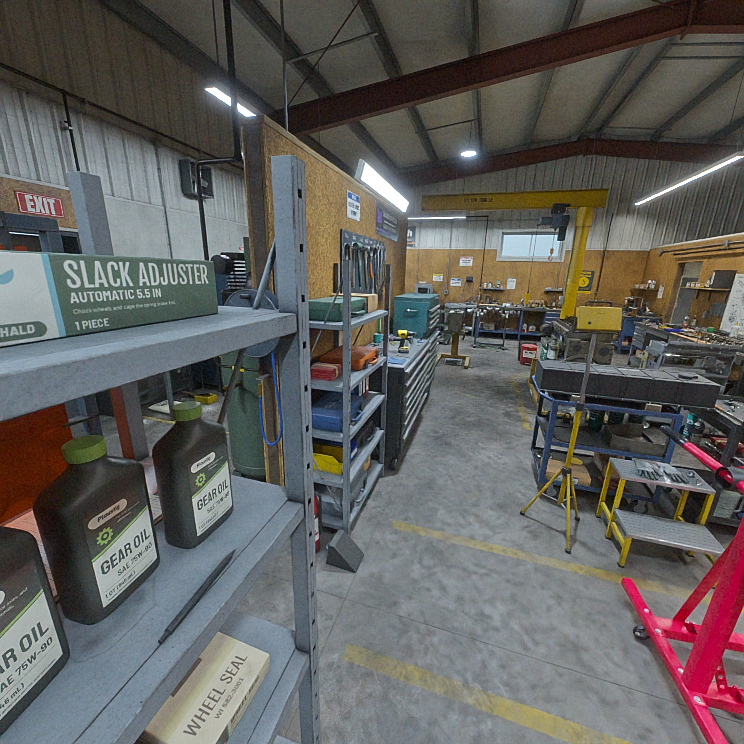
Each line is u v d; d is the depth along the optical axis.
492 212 9.510
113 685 0.352
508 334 10.192
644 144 8.115
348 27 4.344
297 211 0.504
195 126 4.748
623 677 1.557
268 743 0.600
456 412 4.473
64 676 0.359
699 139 7.876
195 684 0.644
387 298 2.588
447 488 2.888
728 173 7.892
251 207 1.837
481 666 1.584
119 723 0.323
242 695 0.630
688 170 8.083
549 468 2.794
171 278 0.419
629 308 8.667
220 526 0.572
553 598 1.928
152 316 0.399
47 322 0.300
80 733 0.316
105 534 0.405
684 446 1.394
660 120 7.389
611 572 2.109
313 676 0.771
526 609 1.861
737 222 8.062
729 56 4.958
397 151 8.548
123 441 0.742
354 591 1.937
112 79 3.689
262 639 0.764
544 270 9.483
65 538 0.374
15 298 0.277
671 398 2.388
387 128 7.208
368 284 3.428
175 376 4.851
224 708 0.610
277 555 2.166
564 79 5.949
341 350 2.541
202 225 1.975
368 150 8.361
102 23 3.543
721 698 1.376
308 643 0.733
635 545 2.328
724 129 7.332
